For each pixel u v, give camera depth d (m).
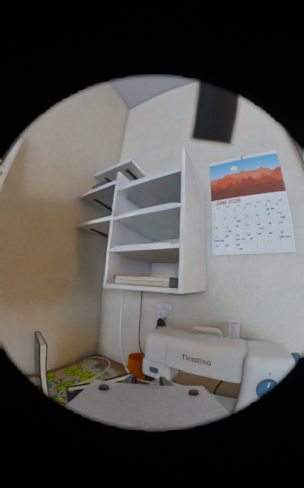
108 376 0.628
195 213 0.532
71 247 0.756
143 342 0.726
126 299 0.822
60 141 0.694
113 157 1.035
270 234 0.553
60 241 0.707
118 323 0.817
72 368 0.650
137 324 0.761
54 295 0.668
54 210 0.683
